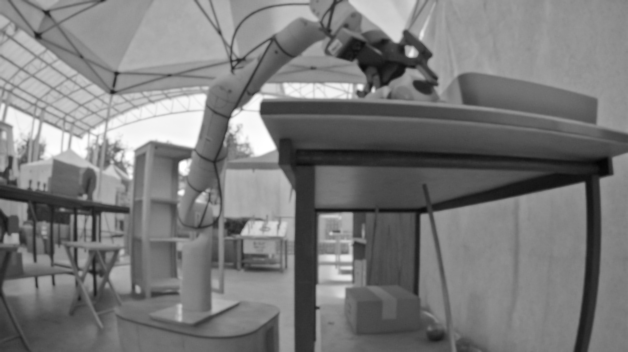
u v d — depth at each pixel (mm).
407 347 961
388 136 427
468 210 1625
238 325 876
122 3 2356
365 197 1218
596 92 682
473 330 1408
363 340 1058
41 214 5695
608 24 547
